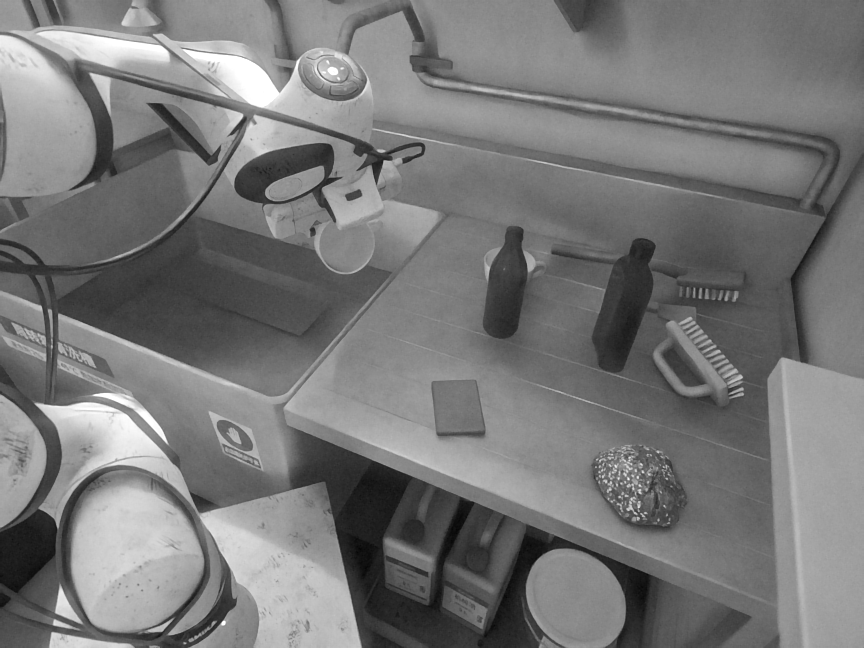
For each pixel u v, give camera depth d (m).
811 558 0.247
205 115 0.560
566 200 1.110
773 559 0.629
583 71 1.007
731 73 0.912
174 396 0.923
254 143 0.537
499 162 1.122
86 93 0.391
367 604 1.317
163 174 1.484
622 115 0.986
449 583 1.178
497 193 1.167
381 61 1.162
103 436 0.490
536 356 0.883
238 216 1.544
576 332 0.928
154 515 0.456
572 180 1.079
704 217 1.014
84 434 0.470
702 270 0.998
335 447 1.023
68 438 0.449
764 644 0.646
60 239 1.269
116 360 0.936
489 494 0.695
